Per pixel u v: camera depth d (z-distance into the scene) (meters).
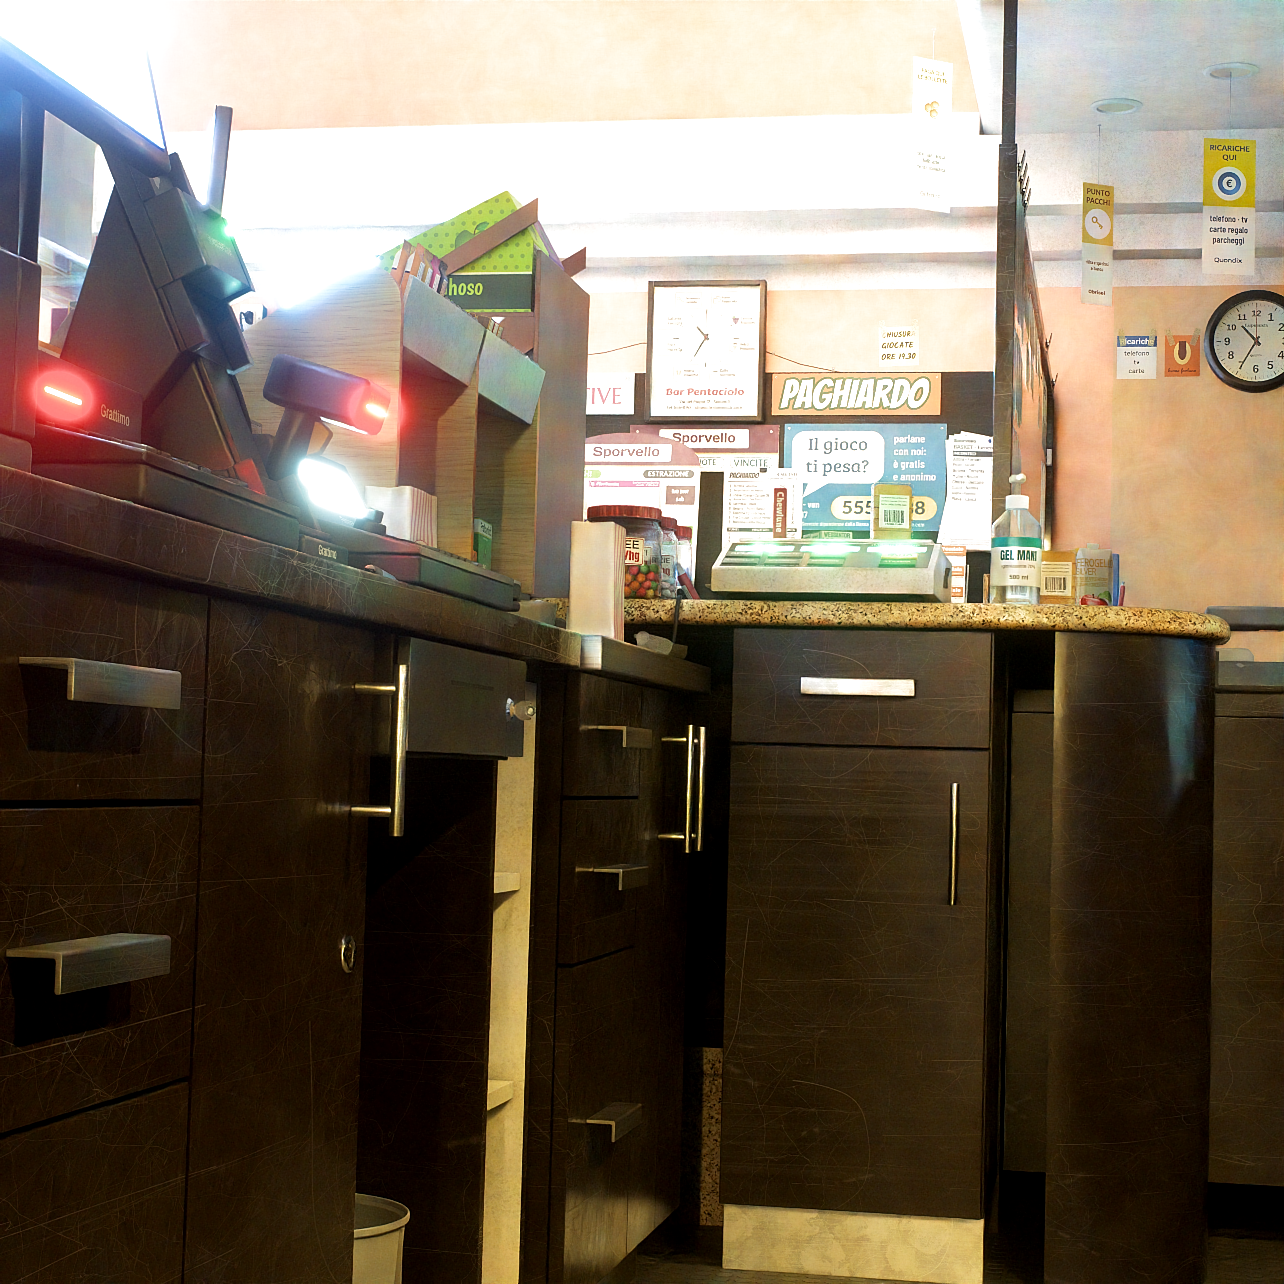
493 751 2.342
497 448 3.515
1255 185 5.475
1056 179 6.051
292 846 1.837
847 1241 3.444
